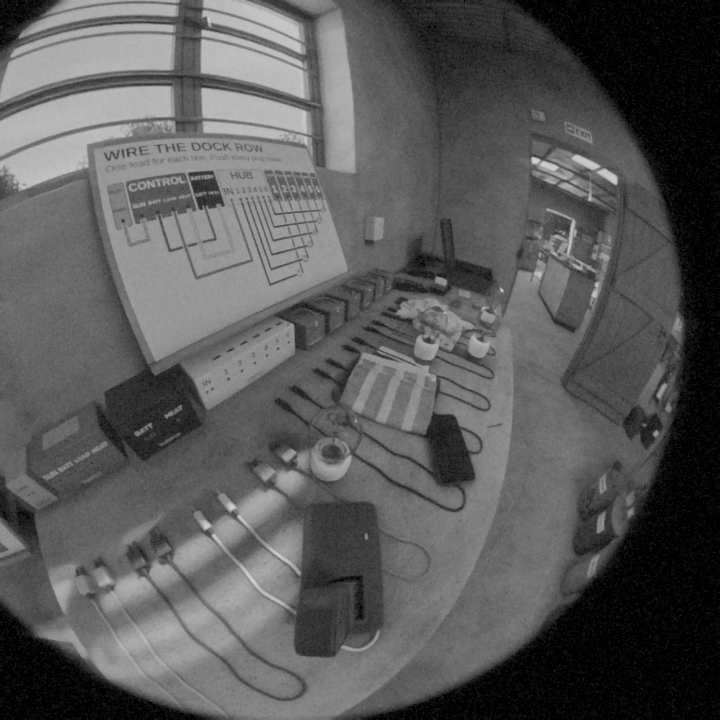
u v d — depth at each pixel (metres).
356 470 0.283
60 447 0.198
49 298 0.228
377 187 0.773
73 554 0.125
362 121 0.574
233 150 0.310
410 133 0.856
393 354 0.500
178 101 0.326
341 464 0.243
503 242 1.294
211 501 0.249
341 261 0.481
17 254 0.169
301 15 0.317
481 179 1.203
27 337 0.210
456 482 0.223
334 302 0.592
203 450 0.321
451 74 0.815
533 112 0.518
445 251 0.986
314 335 0.529
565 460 0.625
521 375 1.389
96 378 0.320
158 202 0.245
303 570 0.152
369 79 0.509
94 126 0.230
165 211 0.252
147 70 0.226
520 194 1.009
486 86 0.683
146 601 0.109
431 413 0.319
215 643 0.078
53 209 0.191
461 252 1.614
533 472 0.702
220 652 0.068
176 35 0.201
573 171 1.306
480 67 0.587
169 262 0.260
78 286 0.260
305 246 0.411
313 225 0.427
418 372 0.413
